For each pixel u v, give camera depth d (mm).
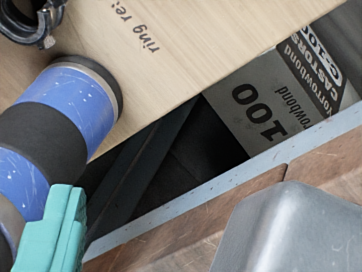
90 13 594
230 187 665
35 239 213
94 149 593
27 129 534
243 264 79
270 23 547
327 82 1110
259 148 1123
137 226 760
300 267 77
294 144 638
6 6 604
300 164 573
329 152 553
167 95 617
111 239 786
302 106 1054
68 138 551
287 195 79
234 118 1105
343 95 1141
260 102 1073
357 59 1158
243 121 1103
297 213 78
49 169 526
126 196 992
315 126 636
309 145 614
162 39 586
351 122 591
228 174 694
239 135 1121
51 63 623
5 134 528
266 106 1074
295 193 79
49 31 586
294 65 1043
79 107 575
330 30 1144
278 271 77
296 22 540
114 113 617
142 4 573
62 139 546
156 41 589
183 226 641
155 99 624
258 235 79
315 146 604
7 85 669
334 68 1152
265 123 1092
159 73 607
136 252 672
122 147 1077
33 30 604
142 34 589
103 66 621
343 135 558
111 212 960
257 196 87
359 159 510
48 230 217
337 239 78
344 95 1144
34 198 508
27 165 514
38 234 215
